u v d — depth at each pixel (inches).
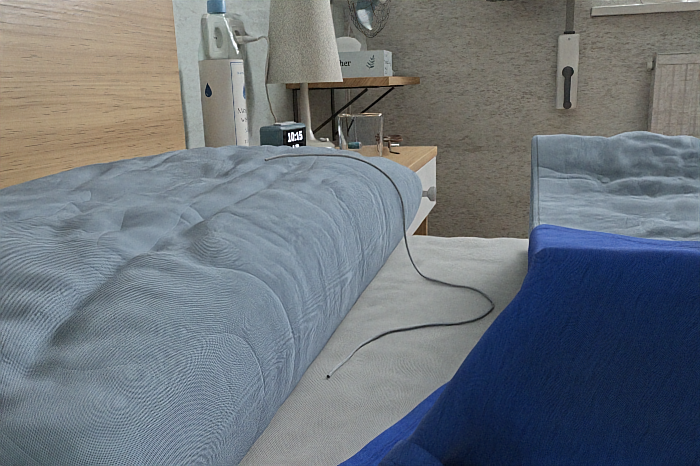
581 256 8.77
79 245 13.54
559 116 78.08
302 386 17.53
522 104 78.89
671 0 71.48
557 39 76.14
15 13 27.50
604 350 8.56
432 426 8.71
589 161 26.50
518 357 8.79
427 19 79.51
